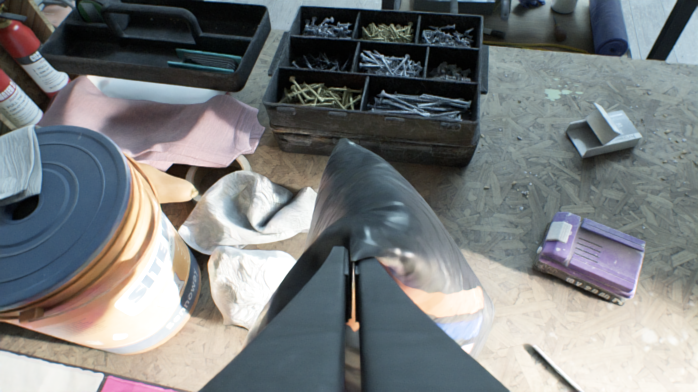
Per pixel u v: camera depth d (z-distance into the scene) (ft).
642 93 2.409
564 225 1.823
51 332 1.427
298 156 2.327
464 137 1.996
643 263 1.901
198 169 2.232
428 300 0.598
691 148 2.199
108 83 2.676
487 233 2.023
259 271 1.588
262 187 2.088
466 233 2.030
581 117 2.346
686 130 2.259
